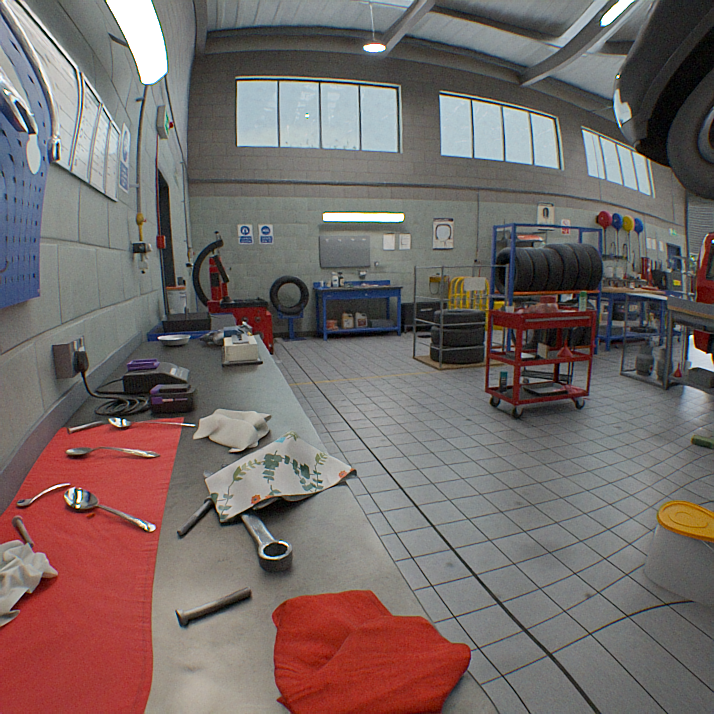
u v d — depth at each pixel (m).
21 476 0.688
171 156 4.420
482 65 8.133
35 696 0.327
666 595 1.418
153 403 1.099
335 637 0.392
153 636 0.391
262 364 1.664
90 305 1.408
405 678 0.321
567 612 1.455
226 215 7.499
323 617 0.425
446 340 5.524
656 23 1.670
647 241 10.119
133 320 2.135
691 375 3.853
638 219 9.511
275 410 1.119
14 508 0.593
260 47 7.020
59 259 1.088
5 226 0.623
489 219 8.809
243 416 0.985
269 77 7.258
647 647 1.232
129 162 2.092
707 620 1.356
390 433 3.374
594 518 2.120
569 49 6.573
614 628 1.287
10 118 0.570
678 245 10.604
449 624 1.517
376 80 7.695
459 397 4.257
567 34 6.632
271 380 1.421
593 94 8.609
